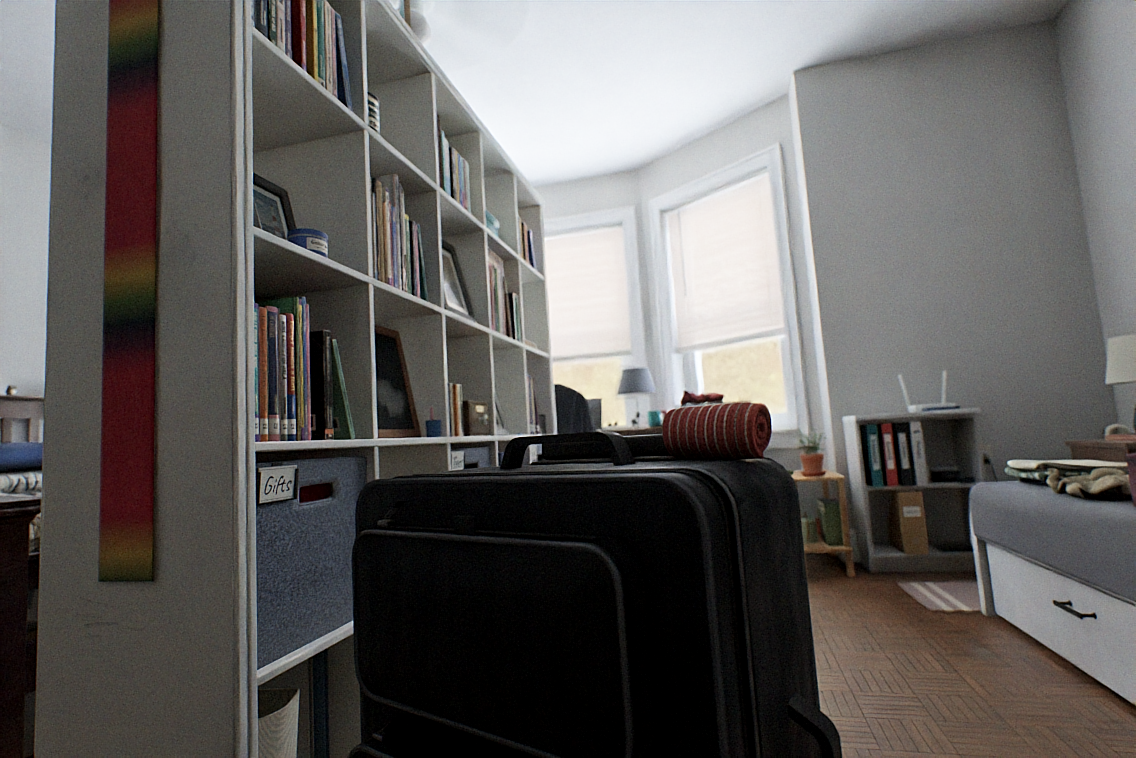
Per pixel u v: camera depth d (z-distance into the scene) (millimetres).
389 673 603
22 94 3157
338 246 1321
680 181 4192
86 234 1009
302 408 1063
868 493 3071
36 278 3505
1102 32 2716
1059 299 2958
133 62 1005
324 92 1194
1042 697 1496
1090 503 1523
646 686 471
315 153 1358
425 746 630
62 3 1071
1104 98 2742
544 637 485
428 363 1629
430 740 629
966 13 2988
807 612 641
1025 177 3041
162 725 887
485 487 603
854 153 3258
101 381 973
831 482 3320
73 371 990
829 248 3249
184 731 877
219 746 860
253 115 1250
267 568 962
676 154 4224
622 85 3417
